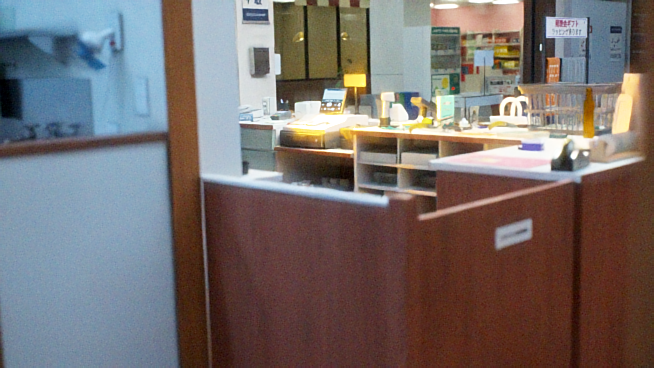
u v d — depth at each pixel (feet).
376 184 15.384
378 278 7.104
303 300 7.851
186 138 8.629
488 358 8.008
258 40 22.405
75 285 7.954
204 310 8.999
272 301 8.192
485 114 39.490
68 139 7.896
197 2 9.130
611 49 37.748
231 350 8.798
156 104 8.635
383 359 7.181
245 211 8.326
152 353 8.666
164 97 8.512
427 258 7.157
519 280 8.299
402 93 45.196
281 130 16.941
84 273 8.012
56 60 10.104
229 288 8.686
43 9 10.182
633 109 11.945
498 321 8.081
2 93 11.303
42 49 9.688
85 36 8.721
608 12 37.225
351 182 18.266
